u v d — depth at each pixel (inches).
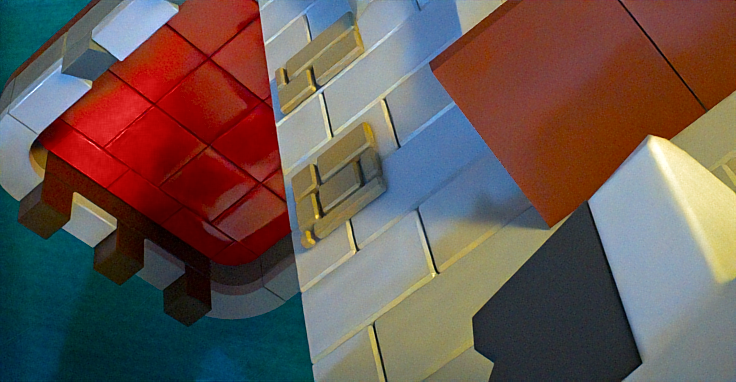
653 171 2.05
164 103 8.59
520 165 3.61
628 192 2.08
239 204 9.28
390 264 4.00
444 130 4.32
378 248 4.11
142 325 19.99
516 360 2.00
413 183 4.23
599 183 3.54
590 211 2.18
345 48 5.12
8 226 22.45
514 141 3.62
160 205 9.11
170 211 9.17
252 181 9.18
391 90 4.77
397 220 4.16
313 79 5.20
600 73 3.55
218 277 9.44
